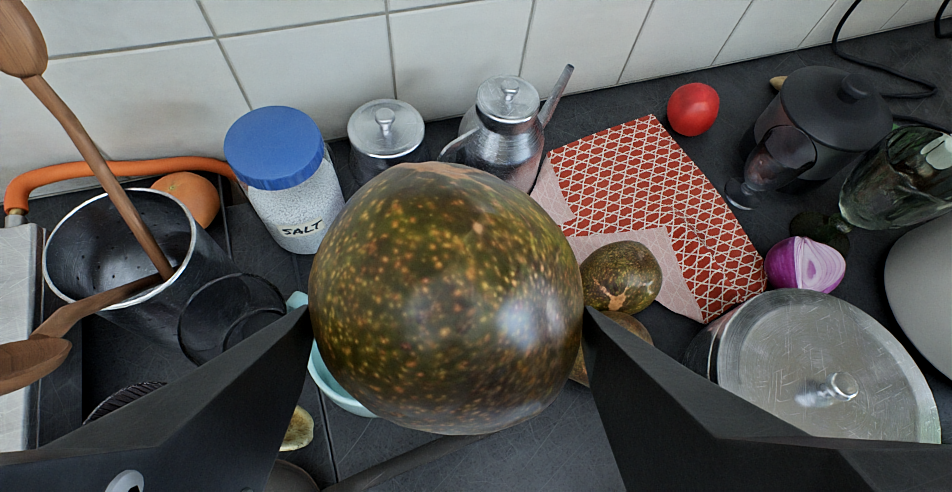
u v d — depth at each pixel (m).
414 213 0.099
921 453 0.054
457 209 0.099
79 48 0.377
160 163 0.479
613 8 0.511
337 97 0.498
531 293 0.099
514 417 0.109
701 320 0.491
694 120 0.568
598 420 0.447
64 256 0.356
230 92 0.452
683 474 0.083
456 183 0.108
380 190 0.110
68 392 0.376
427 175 0.112
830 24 0.662
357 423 0.428
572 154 0.575
